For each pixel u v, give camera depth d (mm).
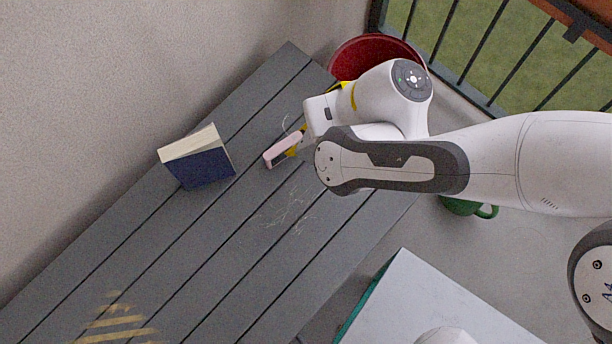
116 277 987
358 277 1507
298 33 1315
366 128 693
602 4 780
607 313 372
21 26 650
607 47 841
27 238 986
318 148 691
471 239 1536
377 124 711
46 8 662
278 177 1046
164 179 1050
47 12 667
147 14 821
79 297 976
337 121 789
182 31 924
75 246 1008
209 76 1110
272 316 957
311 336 1455
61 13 686
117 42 810
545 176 471
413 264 1018
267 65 1133
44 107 782
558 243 1526
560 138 463
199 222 1019
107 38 787
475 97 1564
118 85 886
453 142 541
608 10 781
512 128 513
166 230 1015
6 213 884
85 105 854
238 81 1235
